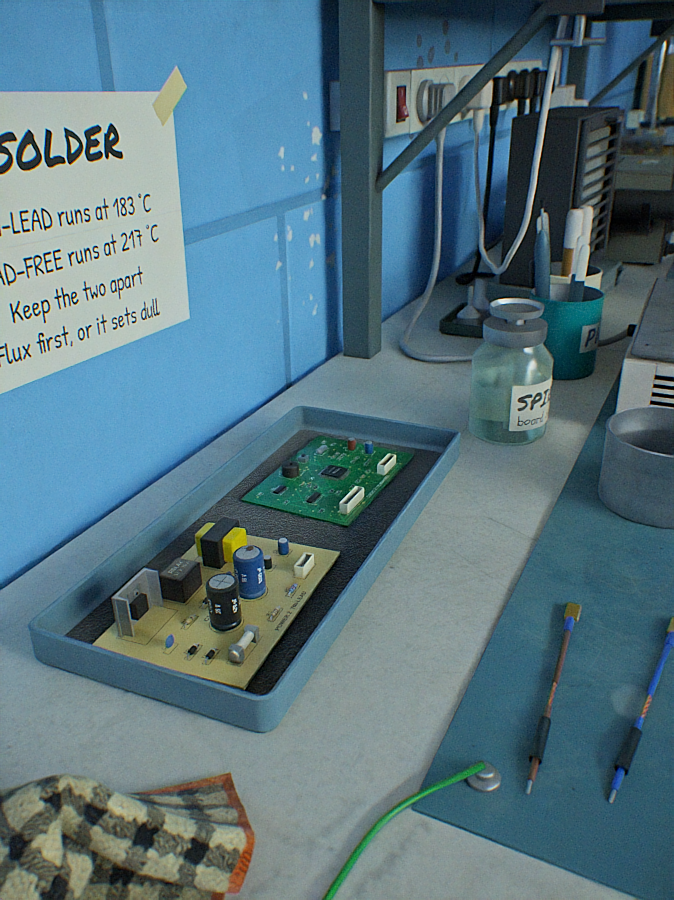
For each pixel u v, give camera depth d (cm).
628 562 47.1
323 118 72.9
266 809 32.4
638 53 231.3
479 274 107.6
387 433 61.5
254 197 64.8
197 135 56.9
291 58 66.3
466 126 108.5
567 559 47.5
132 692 38.4
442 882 29.5
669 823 31.4
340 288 82.4
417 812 32.1
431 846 30.8
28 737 36.0
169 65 53.0
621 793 32.6
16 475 47.3
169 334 58.1
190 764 34.5
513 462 59.2
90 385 51.6
